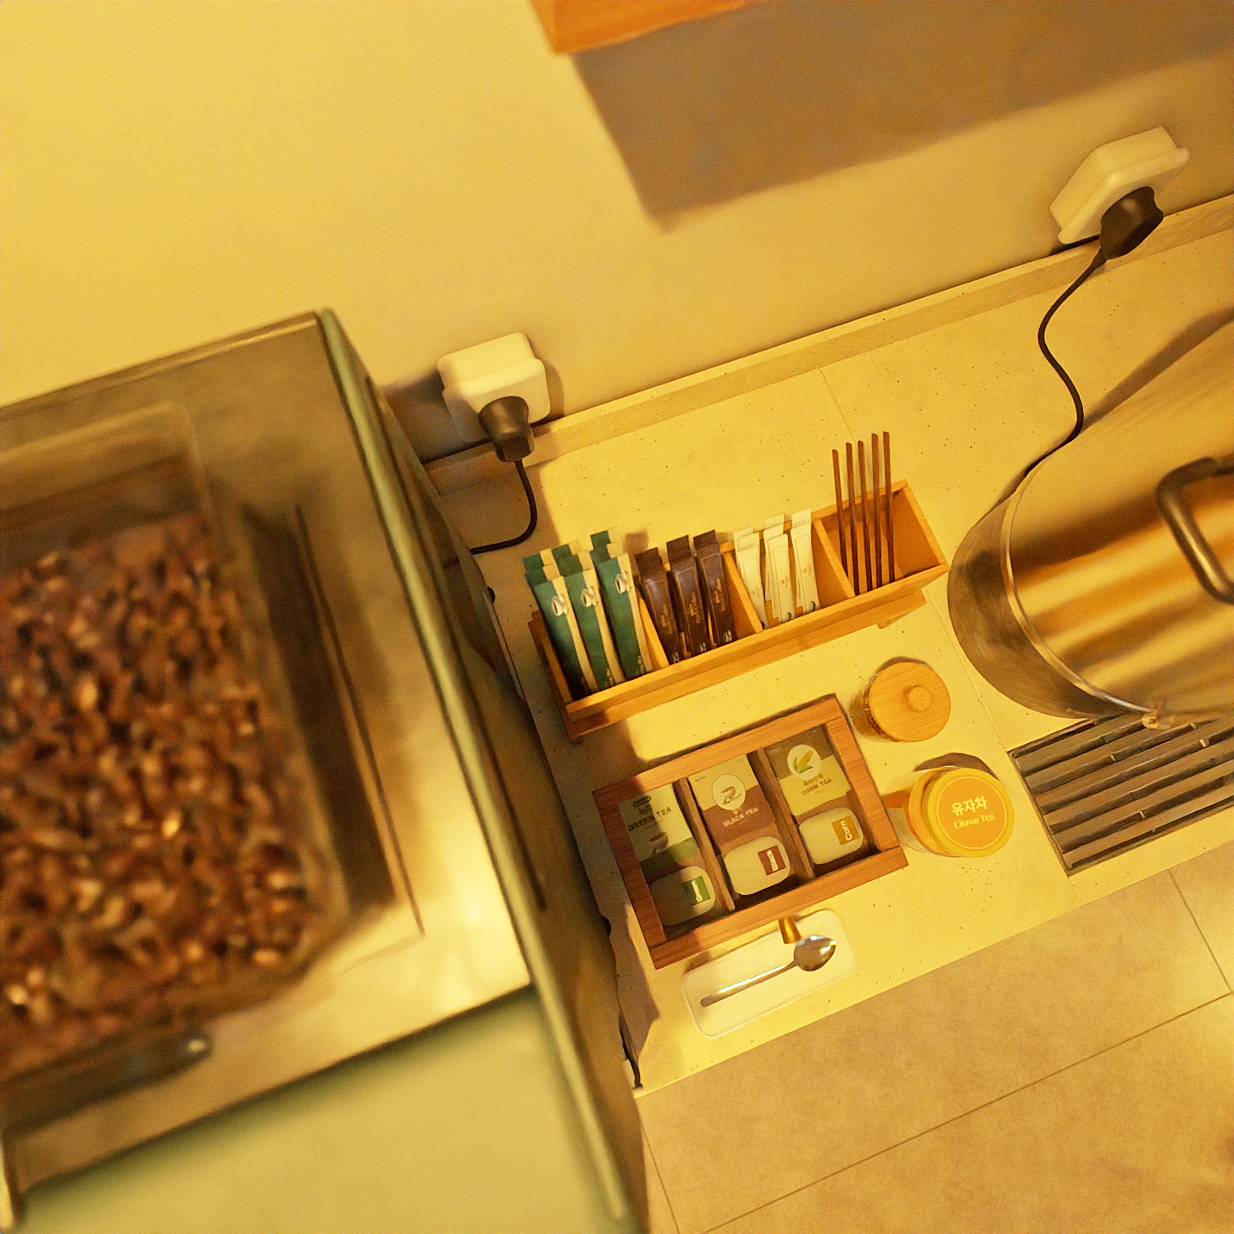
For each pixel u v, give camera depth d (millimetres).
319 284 488
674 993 692
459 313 564
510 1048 282
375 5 346
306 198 426
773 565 622
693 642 639
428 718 311
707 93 459
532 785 461
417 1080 279
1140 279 884
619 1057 396
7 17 301
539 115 431
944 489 816
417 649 318
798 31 442
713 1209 1428
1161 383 498
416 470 451
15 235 385
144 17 317
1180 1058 1506
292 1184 269
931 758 747
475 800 308
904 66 497
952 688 764
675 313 669
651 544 794
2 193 363
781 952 697
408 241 482
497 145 439
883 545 689
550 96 422
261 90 362
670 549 585
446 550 451
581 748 743
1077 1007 1525
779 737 676
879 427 832
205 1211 267
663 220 550
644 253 577
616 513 802
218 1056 280
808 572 637
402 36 363
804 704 757
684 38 419
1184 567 461
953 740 752
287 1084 289
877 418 834
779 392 840
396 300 527
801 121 509
